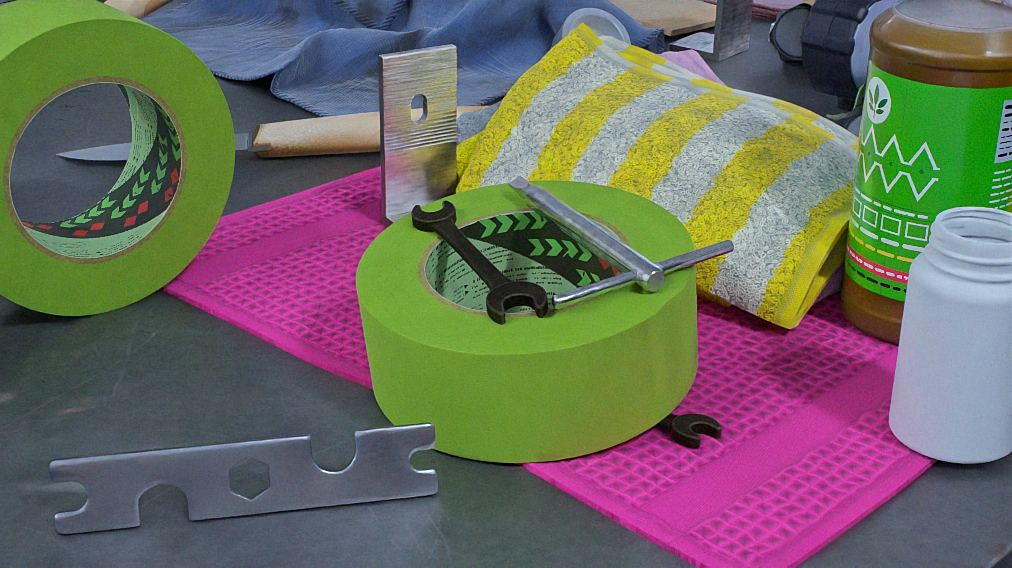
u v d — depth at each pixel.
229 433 0.575
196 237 0.682
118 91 0.949
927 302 0.539
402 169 0.744
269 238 0.736
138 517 0.516
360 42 0.976
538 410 0.541
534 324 0.544
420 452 0.564
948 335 0.536
